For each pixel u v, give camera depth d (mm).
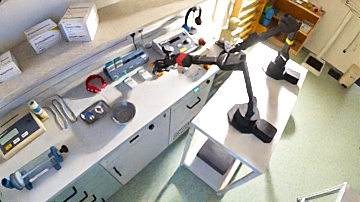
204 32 1603
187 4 1079
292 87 1254
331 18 2519
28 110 903
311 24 2794
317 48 2951
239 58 778
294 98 1195
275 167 1845
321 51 2803
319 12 2444
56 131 950
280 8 3033
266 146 971
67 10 776
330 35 2671
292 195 1682
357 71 2423
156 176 1706
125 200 1557
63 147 826
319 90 2582
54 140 919
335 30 2569
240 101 1138
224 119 1050
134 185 1640
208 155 1615
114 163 1102
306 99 2447
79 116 1018
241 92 1182
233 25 1344
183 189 1658
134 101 1111
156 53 1385
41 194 757
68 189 878
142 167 1603
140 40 1384
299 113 2291
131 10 988
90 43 798
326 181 1777
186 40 1391
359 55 2455
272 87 1235
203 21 1711
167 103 1123
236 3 2015
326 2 2444
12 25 698
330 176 1812
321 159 1928
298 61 2937
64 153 886
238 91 1185
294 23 963
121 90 1152
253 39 1005
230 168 1661
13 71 637
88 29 755
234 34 1378
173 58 945
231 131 1008
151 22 939
